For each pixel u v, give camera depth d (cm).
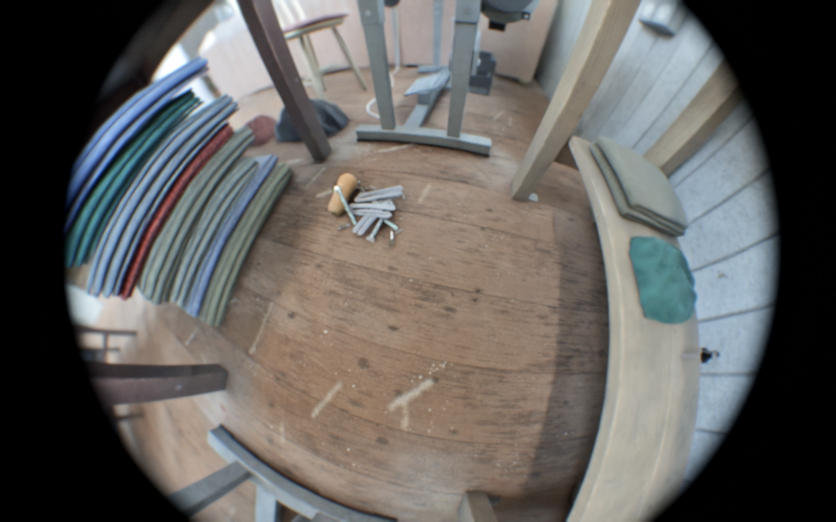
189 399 23.4
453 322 37.9
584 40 13.7
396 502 19.6
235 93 128.9
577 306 37.7
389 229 47.6
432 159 58.7
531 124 72.2
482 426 28.0
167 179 18.7
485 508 15.3
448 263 43.5
